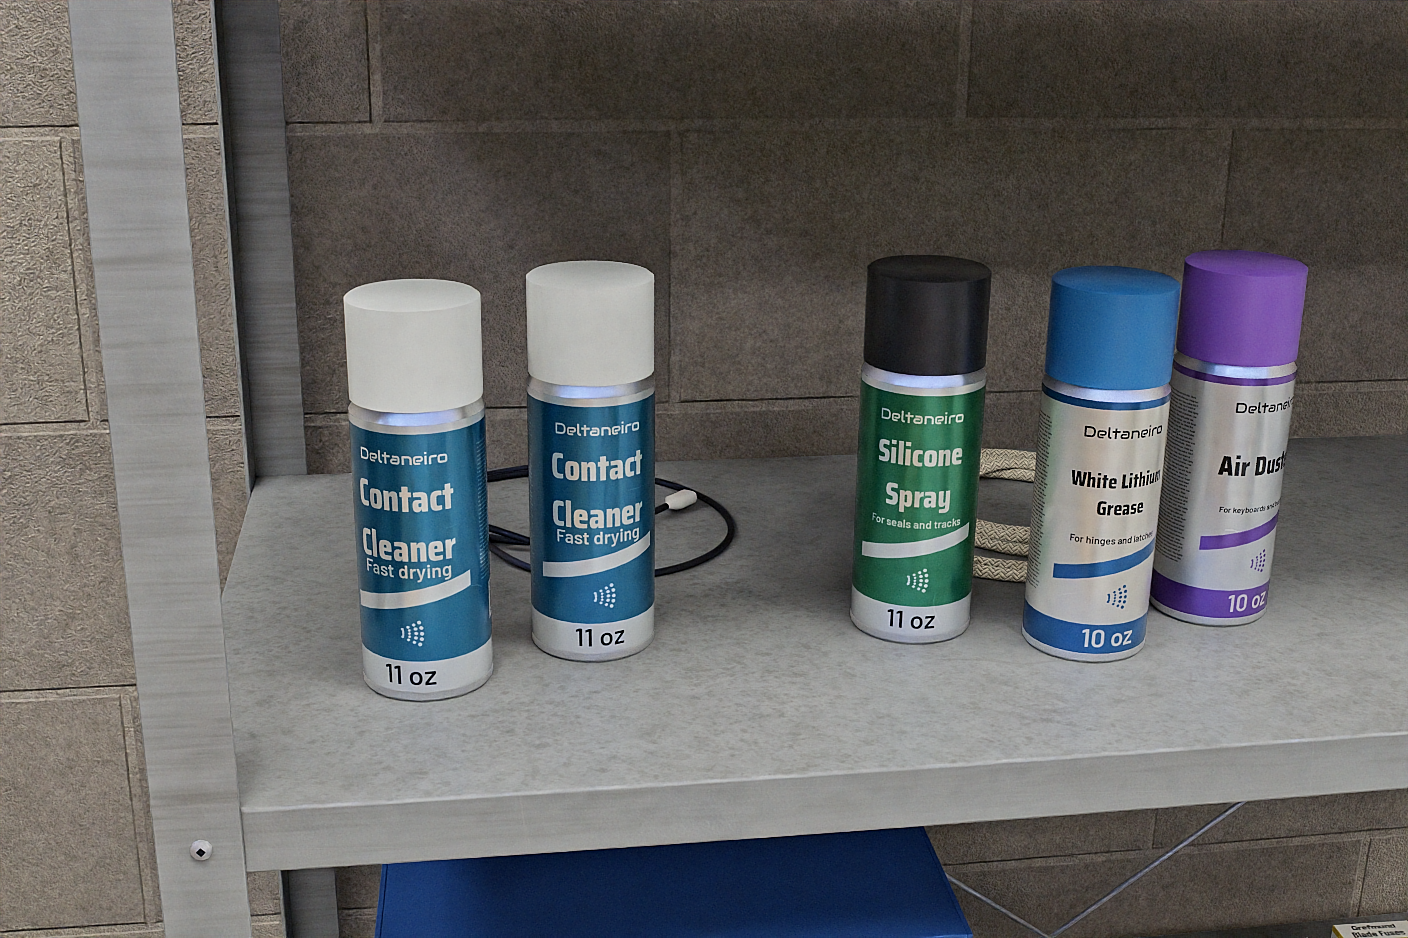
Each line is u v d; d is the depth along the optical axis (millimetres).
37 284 1137
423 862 1093
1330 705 851
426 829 758
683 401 1236
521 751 796
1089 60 1200
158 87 636
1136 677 879
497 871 1084
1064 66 1199
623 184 1178
